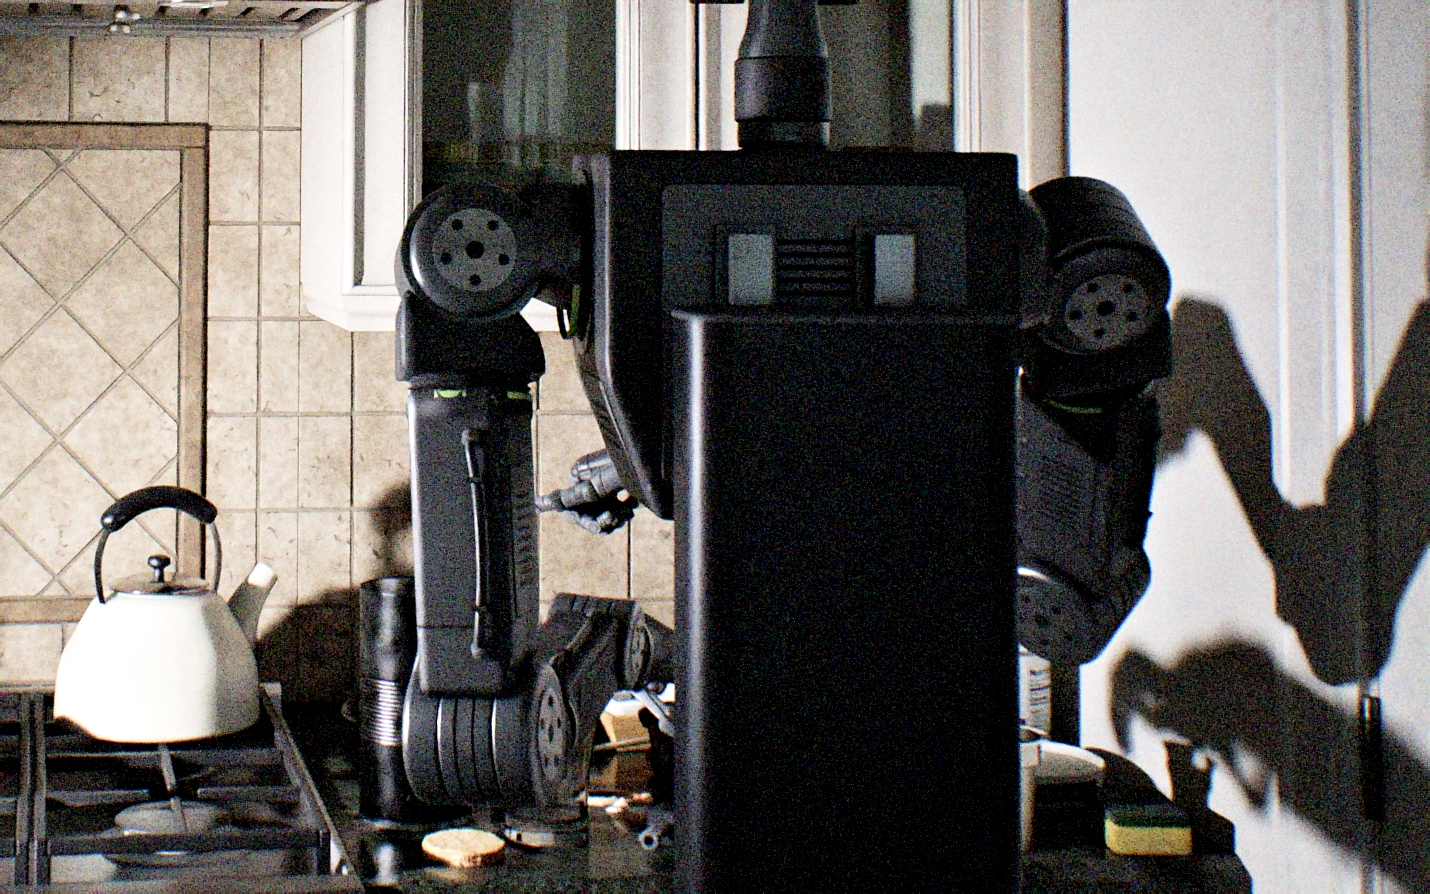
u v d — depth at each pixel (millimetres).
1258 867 1864
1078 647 1680
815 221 1435
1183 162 2002
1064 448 1601
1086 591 1660
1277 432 1799
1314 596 1753
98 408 2406
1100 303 1503
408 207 2119
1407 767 1662
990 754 1310
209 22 2336
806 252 1434
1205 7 1968
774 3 1503
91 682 2117
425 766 1456
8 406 2393
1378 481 1702
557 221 1492
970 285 1438
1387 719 1687
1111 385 1547
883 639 1311
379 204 2118
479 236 1487
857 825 1305
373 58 2125
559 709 1497
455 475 1471
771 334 1318
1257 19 1884
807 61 1499
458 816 1963
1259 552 1869
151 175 2425
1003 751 1312
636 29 2157
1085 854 1892
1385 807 1688
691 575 1326
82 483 2399
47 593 2388
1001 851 1308
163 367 2417
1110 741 2121
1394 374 1684
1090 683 2163
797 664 1308
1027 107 2205
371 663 1974
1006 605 1318
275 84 2449
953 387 1320
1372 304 1714
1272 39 1814
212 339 2426
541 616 2459
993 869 1306
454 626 1462
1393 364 1685
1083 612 1658
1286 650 1784
